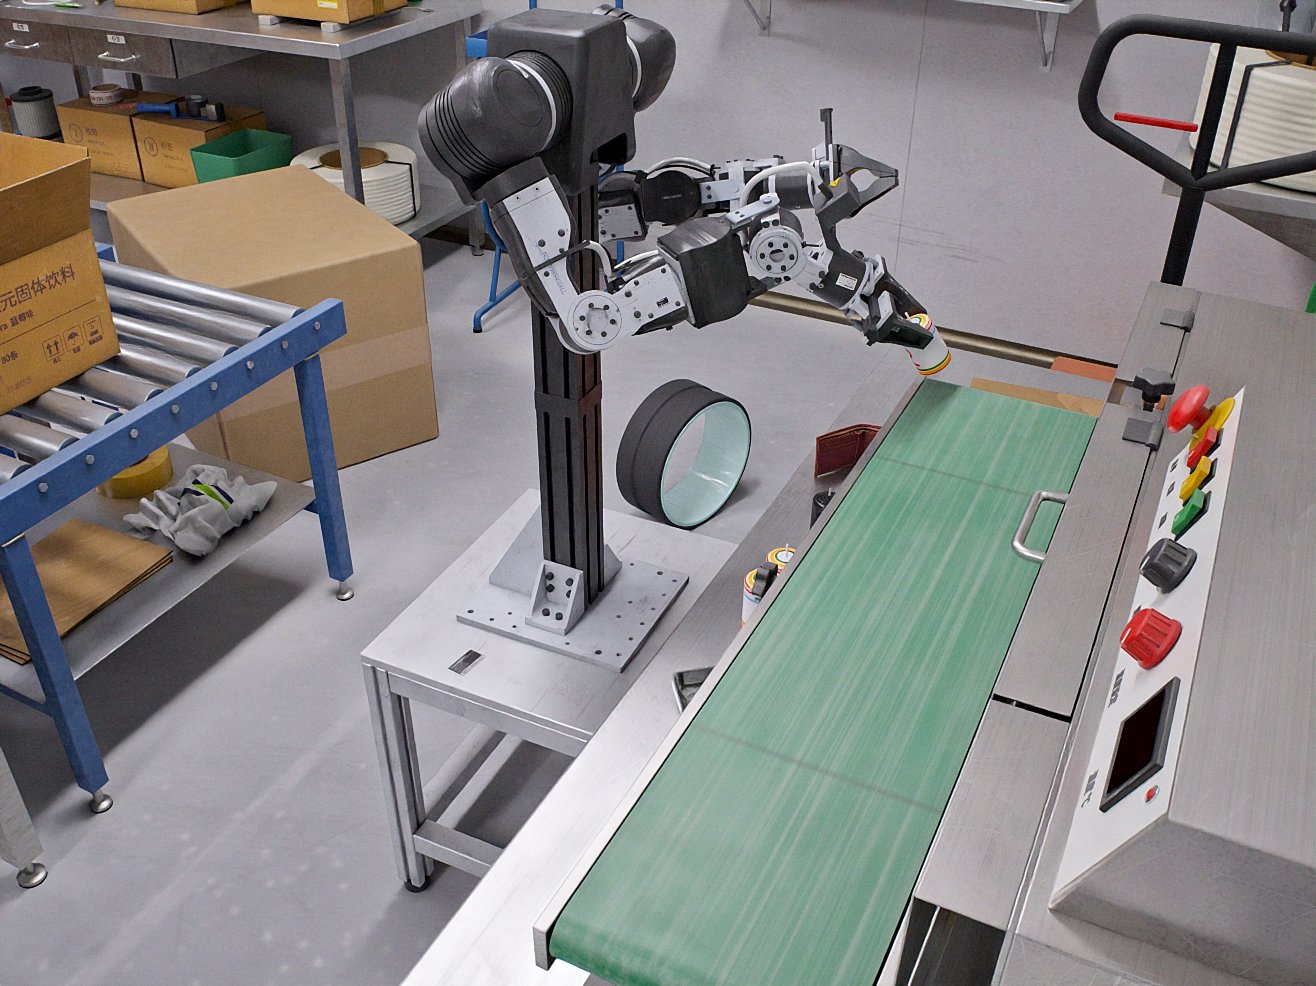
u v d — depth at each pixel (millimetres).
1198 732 549
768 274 1240
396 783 1691
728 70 3352
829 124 1434
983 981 679
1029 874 581
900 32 3089
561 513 1561
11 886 1815
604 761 1052
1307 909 496
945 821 609
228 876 1844
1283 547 674
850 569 1049
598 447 1544
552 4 3492
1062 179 3088
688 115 3475
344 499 2733
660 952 722
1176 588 693
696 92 3428
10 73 4685
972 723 890
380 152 3698
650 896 757
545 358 1456
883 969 715
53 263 1804
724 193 1462
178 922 1770
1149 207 3024
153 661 2260
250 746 2079
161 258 2597
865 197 1423
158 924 1766
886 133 3239
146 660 2262
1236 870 503
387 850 1894
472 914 915
